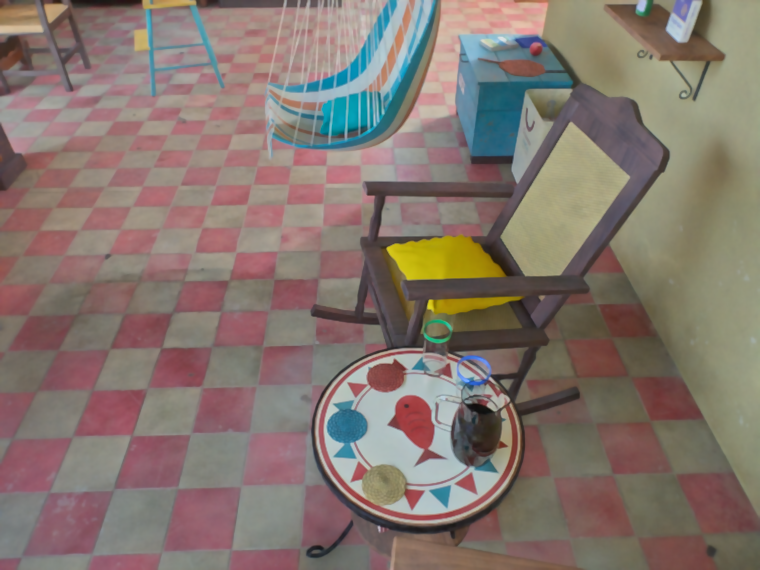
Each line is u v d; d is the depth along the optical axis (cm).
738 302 183.1
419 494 120.6
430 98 402.1
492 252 205.5
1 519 173.2
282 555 165.8
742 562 165.2
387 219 291.9
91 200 303.1
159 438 194.7
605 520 174.2
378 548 145.9
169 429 197.4
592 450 192.3
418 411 136.3
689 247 210.0
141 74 430.9
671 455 191.1
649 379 215.2
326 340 229.0
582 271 164.7
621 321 238.2
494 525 172.8
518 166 314.2
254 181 318.3
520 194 195.5
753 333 176.4
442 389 141.3
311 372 216.7
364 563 164.2
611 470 187.0
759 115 171.9
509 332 175.6
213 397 207.7
